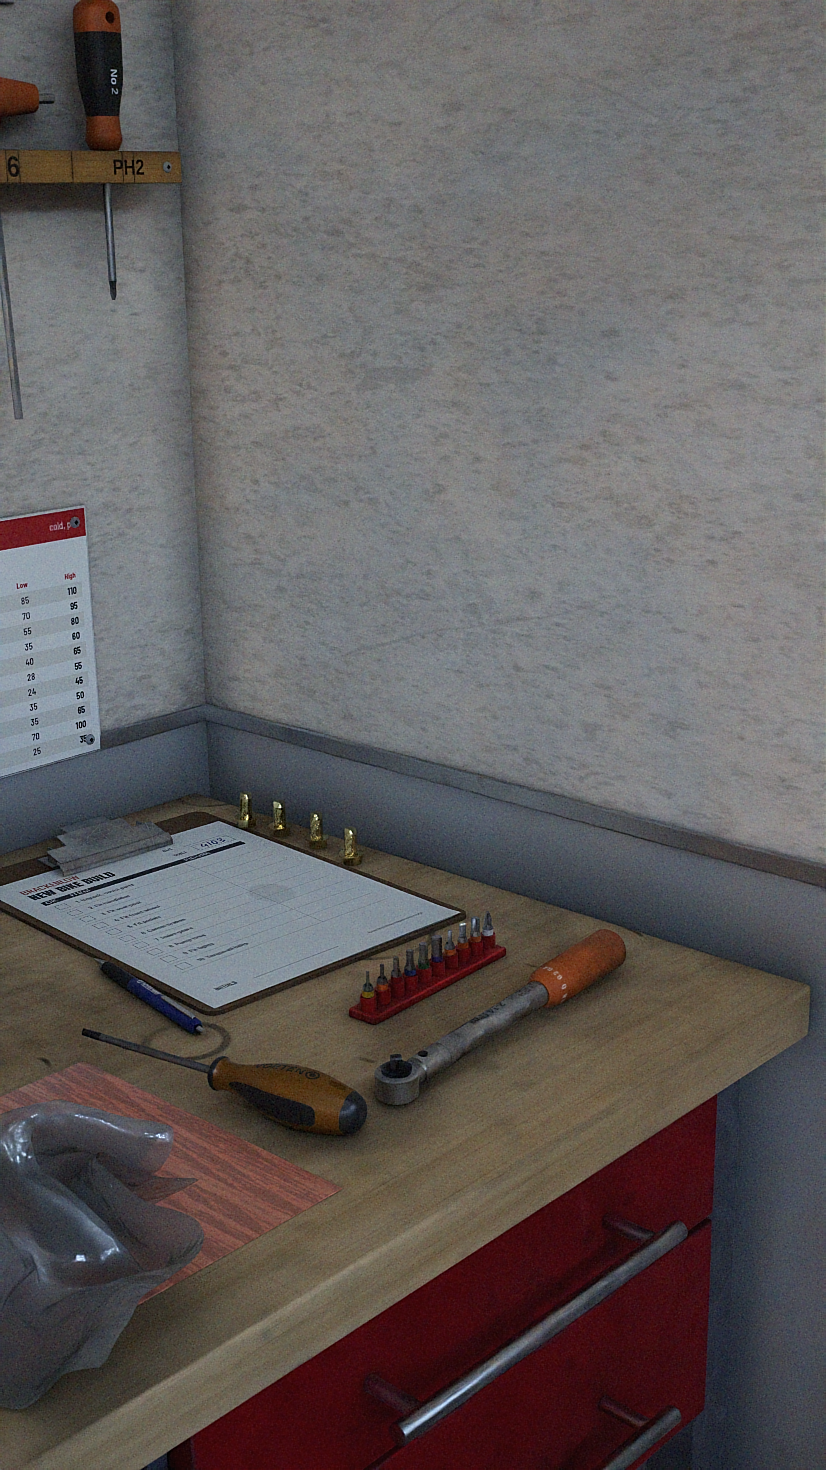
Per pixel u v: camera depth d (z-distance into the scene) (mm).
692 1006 1105
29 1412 742
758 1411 1270
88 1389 756
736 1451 1293
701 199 1083
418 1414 866
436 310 1246
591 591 1209
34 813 1404
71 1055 1053
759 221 1060
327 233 1301
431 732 1343
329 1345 838
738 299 1081
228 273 1381
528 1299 993
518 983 1141
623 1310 1073
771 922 1166
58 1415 740
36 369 1330
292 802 1468
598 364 1163
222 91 1341
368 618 1361
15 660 1360
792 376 1068
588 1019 1089
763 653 1126
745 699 1143
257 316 1370
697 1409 1169
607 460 1175
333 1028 1083
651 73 1087
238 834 1409
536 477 1219
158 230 1389
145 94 1356
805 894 1143
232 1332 792
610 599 1199
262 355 1376
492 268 1204
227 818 1456
